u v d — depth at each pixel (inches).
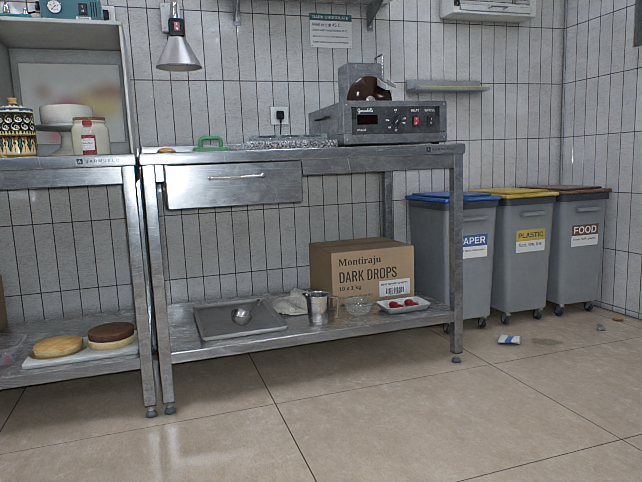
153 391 68.99
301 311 85.57
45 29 70.93
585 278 104.62
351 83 88.10
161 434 64.96
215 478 55.29
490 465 55.61
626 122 100.97
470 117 109.50
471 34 107.04
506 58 110.35
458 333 82.97
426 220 98.85
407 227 108.24
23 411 72.86
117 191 89.76
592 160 109.52
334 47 98.31
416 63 104.06
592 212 102.42
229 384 79.10
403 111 78.96
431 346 91.69
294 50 96.11
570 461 55.74
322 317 78.71
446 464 56.11
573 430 61.95
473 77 108.48
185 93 91.14
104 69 84.32
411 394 73.22
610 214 106.32
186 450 61.03
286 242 100.46
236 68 93.29
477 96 109.36
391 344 93.50
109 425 67.81
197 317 84.30
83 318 87.47
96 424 68.23
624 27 99.65
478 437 61.26
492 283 102.93
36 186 61.57
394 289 91.39
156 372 84.97
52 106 72.02
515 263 98.56
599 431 61.50
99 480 55.78
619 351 85.87
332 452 59.35
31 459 60.45
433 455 57.92
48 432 66.63
